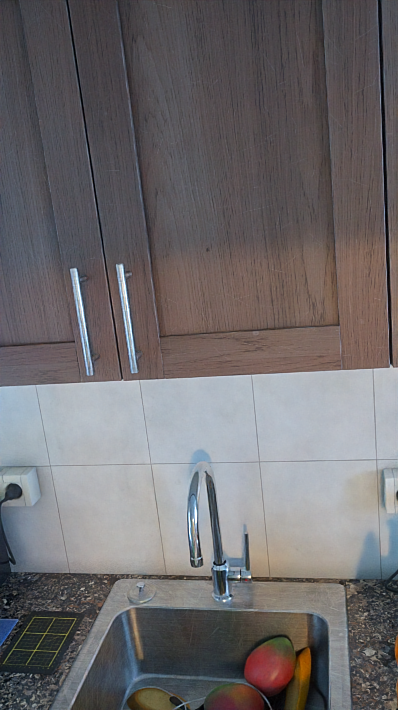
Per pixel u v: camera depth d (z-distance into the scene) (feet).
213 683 4.425
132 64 2.866
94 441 4.642
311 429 4.291
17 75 2.979
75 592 4.734
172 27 2.791
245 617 4.323
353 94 2.700
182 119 2.888
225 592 4.425
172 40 2.806
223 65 2.793
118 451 4.625
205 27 2.766
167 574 4.831
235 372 3.141
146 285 3.108
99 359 3.264
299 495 4.440
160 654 4.520
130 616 4.483
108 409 4.549
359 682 3.584
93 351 3.258
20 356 3.349
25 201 3.139
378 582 4.456
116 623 4.406
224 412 4.381
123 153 2.956
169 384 4.404
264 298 3.038
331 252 2.920
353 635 3.962
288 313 3.035
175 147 2.928
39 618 4.463
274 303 3.035
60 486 4.804
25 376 3.375
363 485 4.328
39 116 2.985
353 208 2.824
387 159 2.743
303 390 4.228
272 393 4.276
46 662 4.014
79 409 4.594
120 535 4.818
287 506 4.481
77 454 4.699
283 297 3.019
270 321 3.063
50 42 2.884
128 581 4.778
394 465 4.246
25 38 2.927
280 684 4.034
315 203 2.875
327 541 4.494
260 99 2.801
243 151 2.875
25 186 3.118
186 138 2.908
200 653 4.452
